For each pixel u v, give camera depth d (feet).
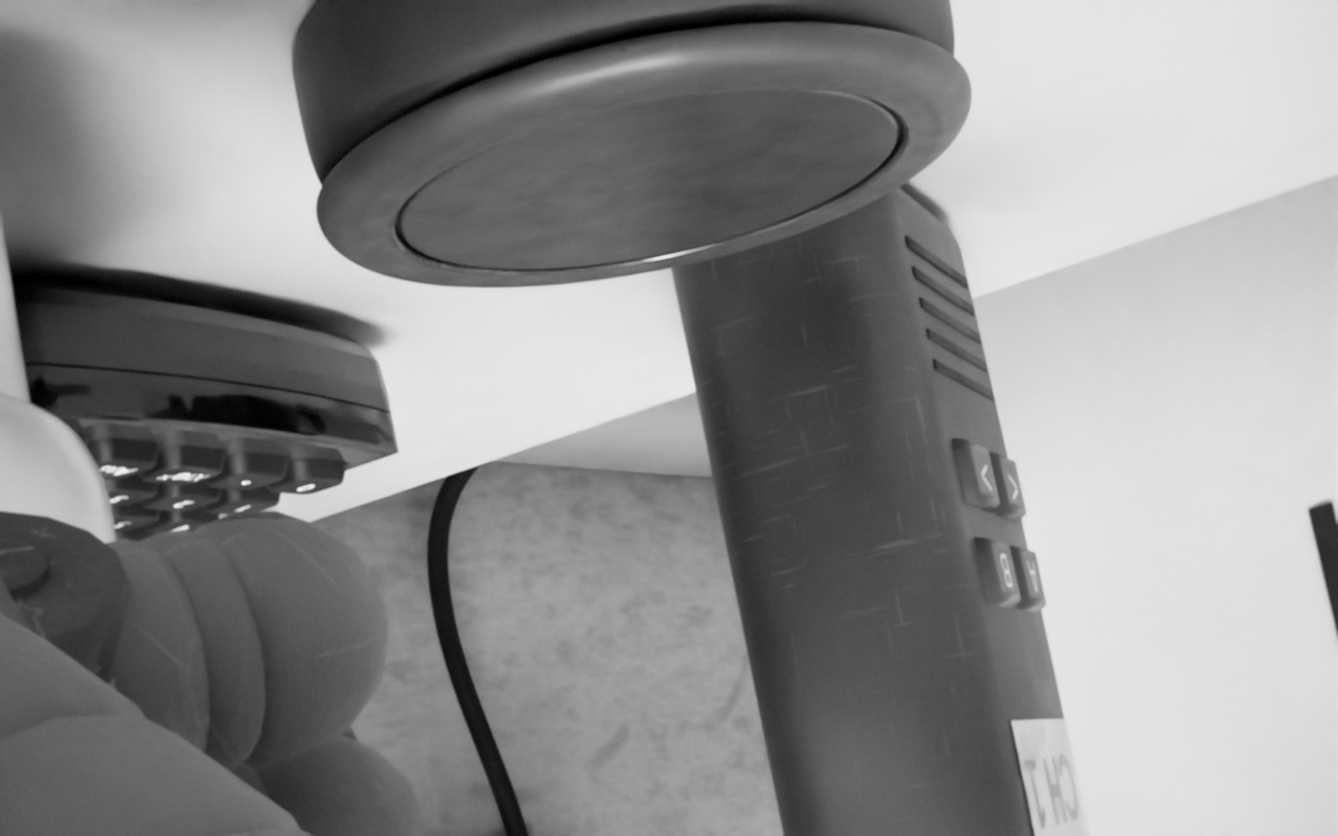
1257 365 1.376
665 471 2.470
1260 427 1.372
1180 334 1.407
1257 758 1.355
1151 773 1.394
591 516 2.373
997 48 0.921
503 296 1.147
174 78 0.782
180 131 0.833
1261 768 1.353
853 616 0.976
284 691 0.390
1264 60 1.002
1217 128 1.097
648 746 2.341
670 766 2.364
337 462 1.106
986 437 1.085
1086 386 1.441
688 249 0.875
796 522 0.992
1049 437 1.453
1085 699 1.424
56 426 0.653
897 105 0.746
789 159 0.786
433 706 2.071
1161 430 1.409
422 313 1.149
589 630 2.312
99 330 0.945
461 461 1.534
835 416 0.992
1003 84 0.968
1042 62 0.949
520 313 1.186
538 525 2.290
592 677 2.293
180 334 0.985
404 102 0.707
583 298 1.182
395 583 2.076
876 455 0.983
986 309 1.486
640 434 2.243
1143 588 1.408
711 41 0.676
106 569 0.379
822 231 1.006
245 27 0.751
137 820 0.207
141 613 0.377
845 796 0.967
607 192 0.782
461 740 2.090
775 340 1.007
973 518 1.013
